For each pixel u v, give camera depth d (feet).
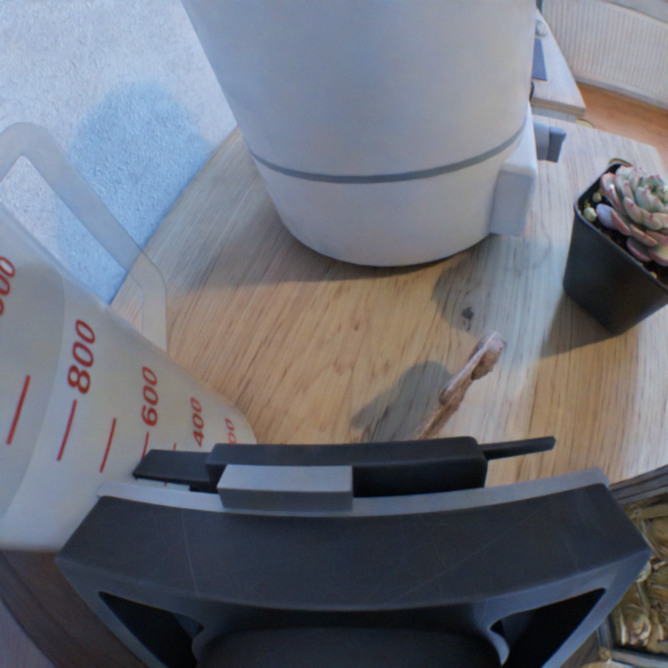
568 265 0.555
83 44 0.577
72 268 0.792
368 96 0.381
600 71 4.744
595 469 0.180
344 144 0.455
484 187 0.545
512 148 0.514
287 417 0.632
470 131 0.435
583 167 0.761
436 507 0.179
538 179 0.768
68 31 0.517
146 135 0.898
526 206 0.572
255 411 0.650
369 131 0.429
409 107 0.392
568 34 4.411
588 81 5.345
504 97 0.406
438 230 0.600
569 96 1.540
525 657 0.183
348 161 0.481
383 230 0.600
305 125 0.443
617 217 0.390
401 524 0.169
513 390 0.566
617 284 0.457
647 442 0.455
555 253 0.665
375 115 0.405
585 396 0.527
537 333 0.600
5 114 0.477
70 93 0.615
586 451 0.485
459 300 0.665
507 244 0.699
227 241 0.874
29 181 0.604
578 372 0.548
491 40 0.320
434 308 0.669
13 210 0.586
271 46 0.340
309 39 0.321
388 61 0.336
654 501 0.279
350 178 0.508
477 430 0.551
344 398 0.627
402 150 0.452
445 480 0.199
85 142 0.717
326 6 0.279
